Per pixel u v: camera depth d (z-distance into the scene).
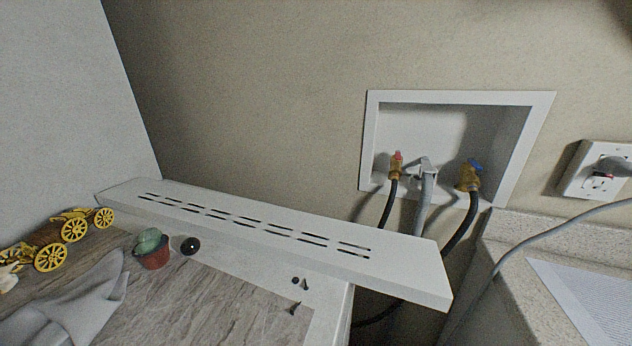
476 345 0.469
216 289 0.319
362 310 0.790
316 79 0.518
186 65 0.657
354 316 0.822
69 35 0.468
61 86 0.466
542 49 0.353
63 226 0.377
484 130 0.500
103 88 0.534
